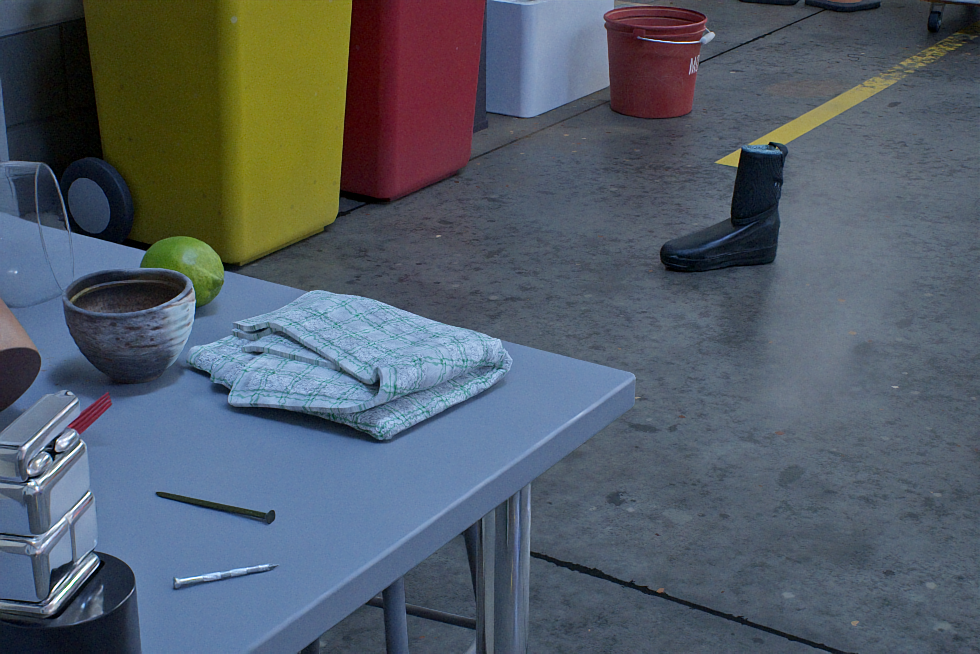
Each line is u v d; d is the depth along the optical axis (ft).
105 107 11.570
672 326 10.656
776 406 9.538
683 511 8.363
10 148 12.302
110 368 3.795
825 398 9.647
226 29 10.740
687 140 14.721
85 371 3.927
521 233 12.331
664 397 9.640
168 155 11.404
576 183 13.502
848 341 10.450
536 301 11.044
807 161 14.145
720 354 10.238
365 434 3.625
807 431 9.235
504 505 3.927
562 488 8.581
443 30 12.815
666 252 11.560
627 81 15.325
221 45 10.790
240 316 4.259
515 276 11.482
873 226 12.554
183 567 3.094
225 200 11.272
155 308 3.728
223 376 3.809
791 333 10.564
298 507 3.314
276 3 11.022
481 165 13.950
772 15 19.834
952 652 7.202
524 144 14.555
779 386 9.799
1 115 9.677
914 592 7.660
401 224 12.499
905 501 8.482
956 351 10.315
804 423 9.331
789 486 8.624
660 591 7.648
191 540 3.188
